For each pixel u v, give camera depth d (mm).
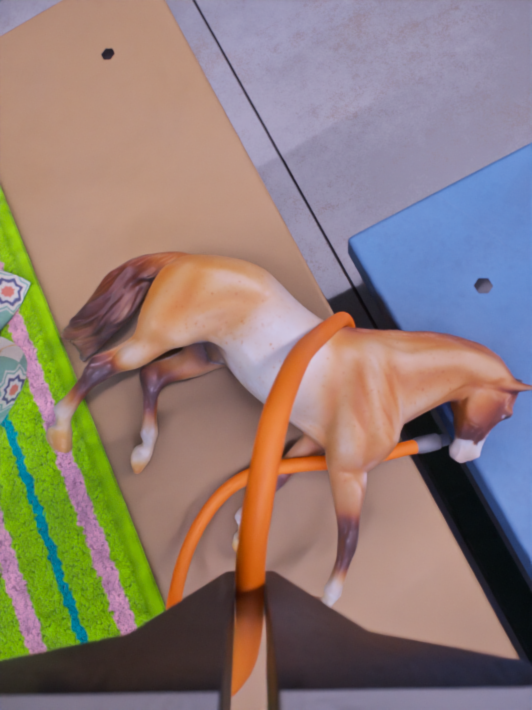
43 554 261
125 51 311
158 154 295
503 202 257
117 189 295
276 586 108
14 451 274
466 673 67
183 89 299
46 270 294
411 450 236
